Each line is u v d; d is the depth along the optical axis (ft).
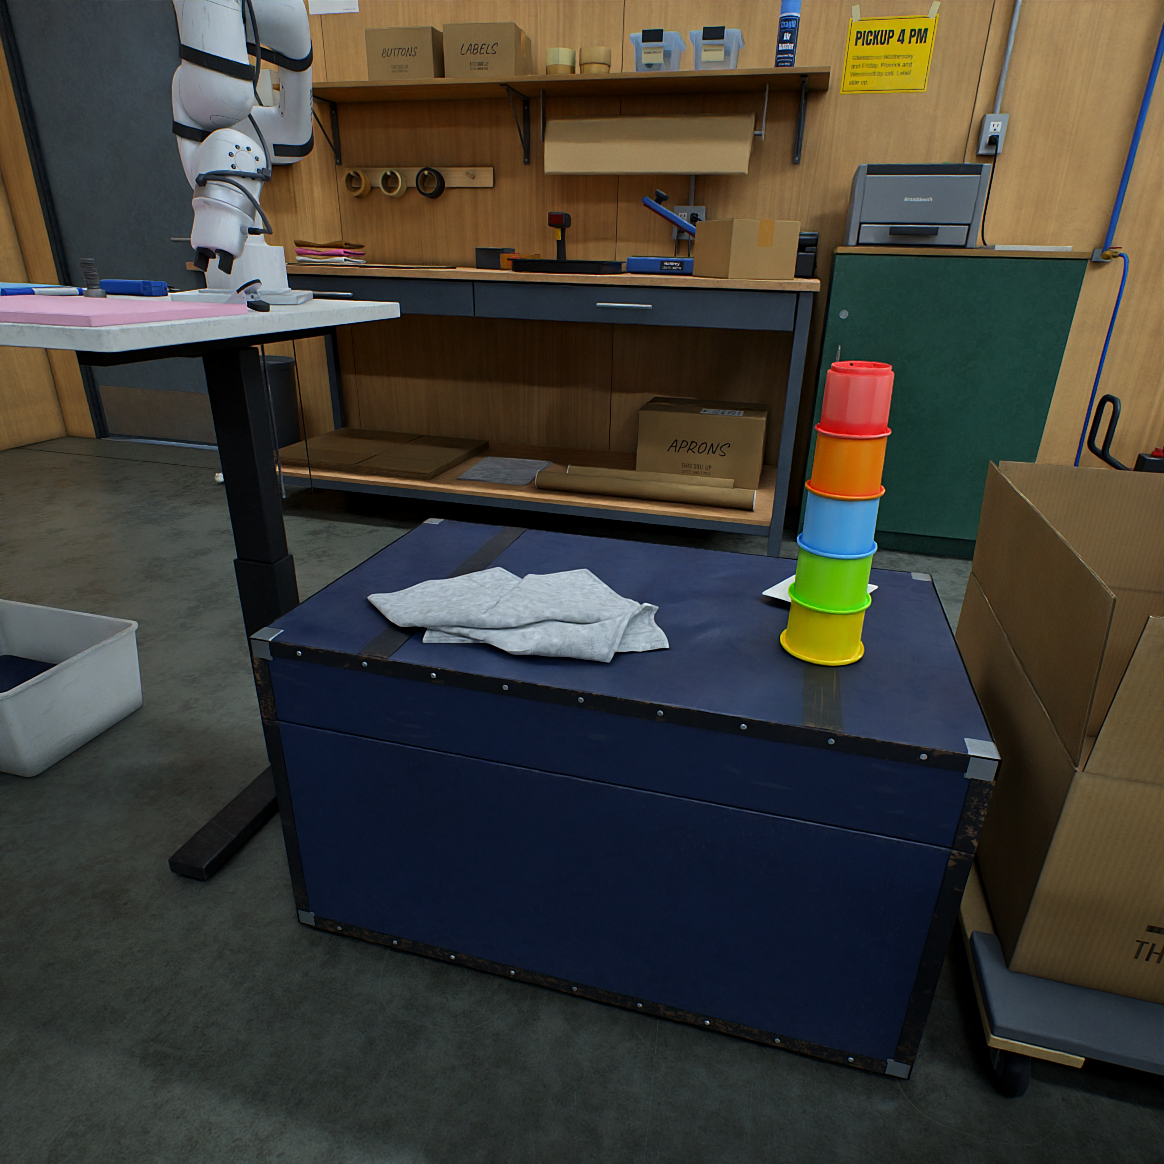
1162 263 8.391
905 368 8.072
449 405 11.246
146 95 10.761
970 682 2.899
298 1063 3.122
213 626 6.728
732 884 2.909
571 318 7.701
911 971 2.844
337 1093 3.014
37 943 3.628
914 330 7.914
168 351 3.353
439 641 3.068
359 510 9.873
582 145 8.826
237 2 3.218
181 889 3.955
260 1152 2.810
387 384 11.378
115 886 3.963
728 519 8.086
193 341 3.064
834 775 2.612
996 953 3.124
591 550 4.089
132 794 4.633
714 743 2.689
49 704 4.749
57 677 4.768
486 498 8.743
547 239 9.990
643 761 2.799
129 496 10.187
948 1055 3.222
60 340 2.744
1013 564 3.546
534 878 3.172
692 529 9.496
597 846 3.014
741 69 7.958
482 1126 2.913
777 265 7.324
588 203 9.693
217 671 6.011
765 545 9.021
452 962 3.510
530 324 10.475
